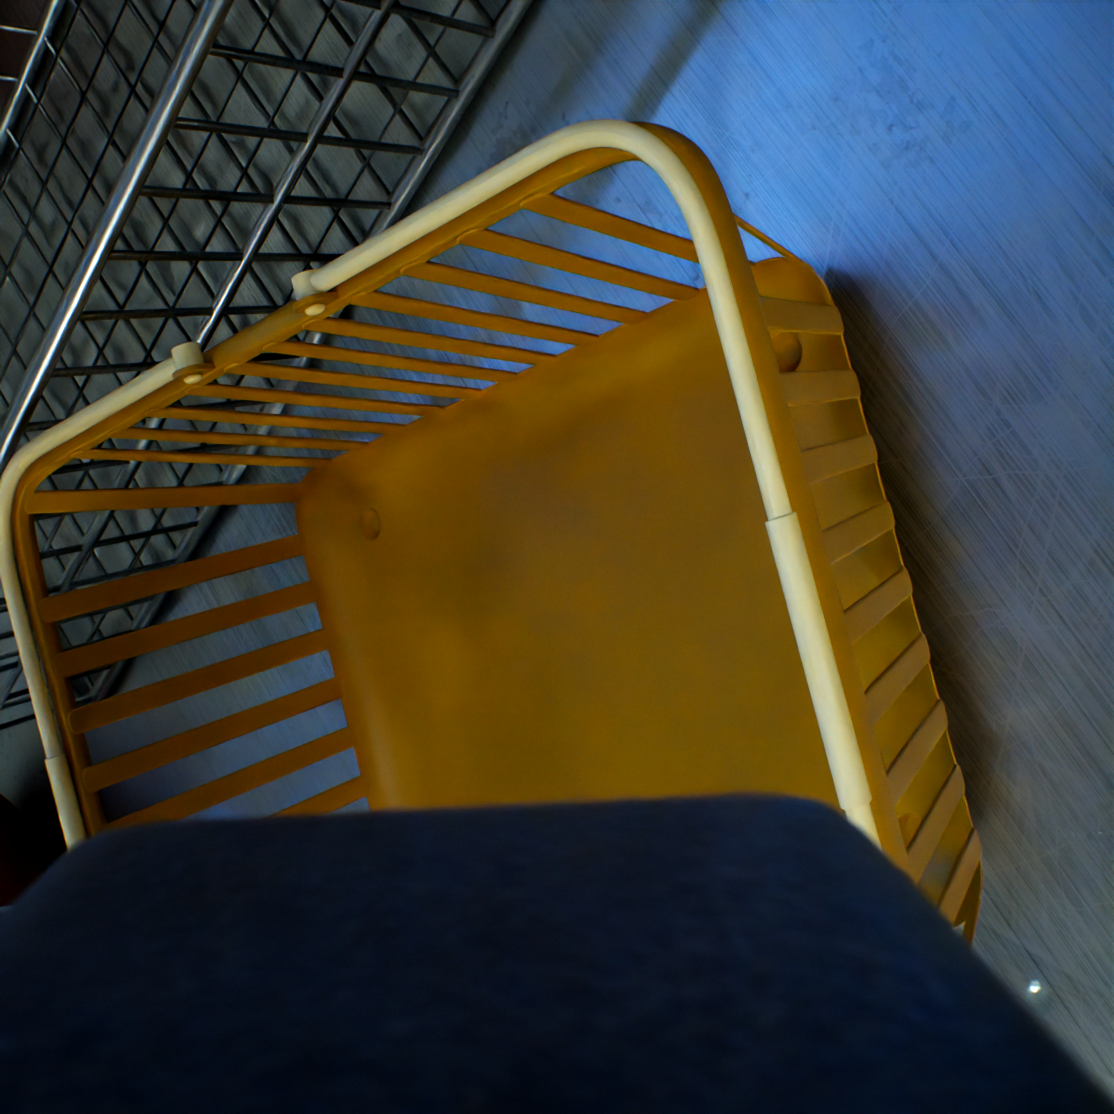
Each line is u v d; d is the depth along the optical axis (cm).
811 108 24.0
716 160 25.2
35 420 38.3
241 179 31.7
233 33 31.8
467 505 29.4
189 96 32.4
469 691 30.1
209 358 22.4
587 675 28.2
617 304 26.8
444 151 28.7
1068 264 21.9
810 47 23.8
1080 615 22.6
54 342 24.8
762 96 24.5
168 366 22.4
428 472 29.8
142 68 33.0
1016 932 24.0
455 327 29.2
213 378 22.7
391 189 29.7
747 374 16.5
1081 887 23.2
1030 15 21.7
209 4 21.2
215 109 32.5
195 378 22.2
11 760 41.5
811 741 25.4
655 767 27.5
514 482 28.5
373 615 31.3
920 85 22.8
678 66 25.4
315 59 30.4
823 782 25.4
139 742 37.7
